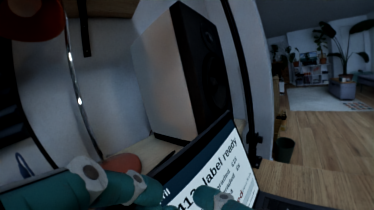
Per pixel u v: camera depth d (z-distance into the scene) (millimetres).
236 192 134
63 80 210
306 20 2023
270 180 207
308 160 726
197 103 173
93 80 273
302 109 1657
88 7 201
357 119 725
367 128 525
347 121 818
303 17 1892
